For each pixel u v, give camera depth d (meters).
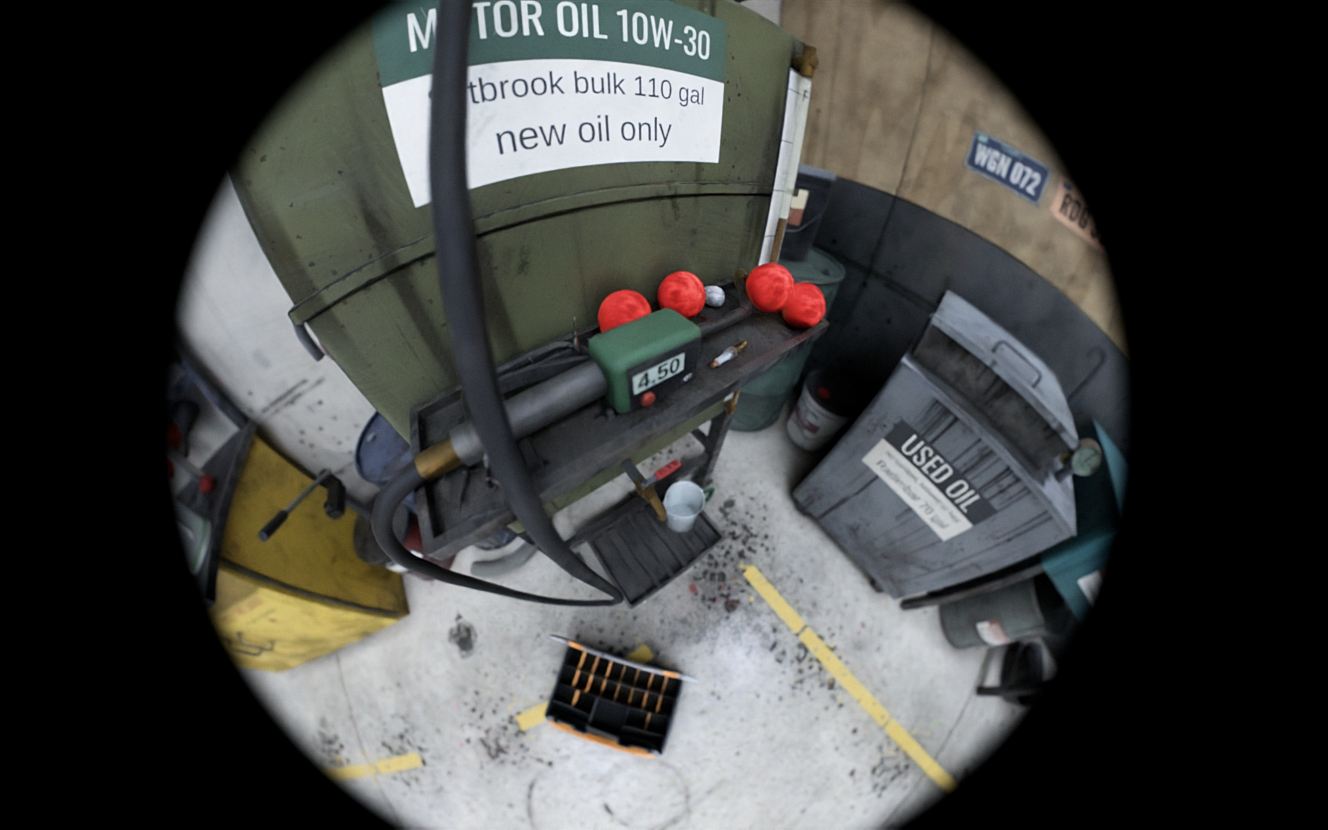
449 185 0.095
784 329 0.383
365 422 0.786
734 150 0.285
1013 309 0.504
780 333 0.375
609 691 0.734
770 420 1.449
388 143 0.110
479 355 0.132
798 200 0.743
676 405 0.266
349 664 0.599
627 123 0.205
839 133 0.718
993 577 0.445
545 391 0.230
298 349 0.491
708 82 0.200
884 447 0.683
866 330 1.119
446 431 0.267
